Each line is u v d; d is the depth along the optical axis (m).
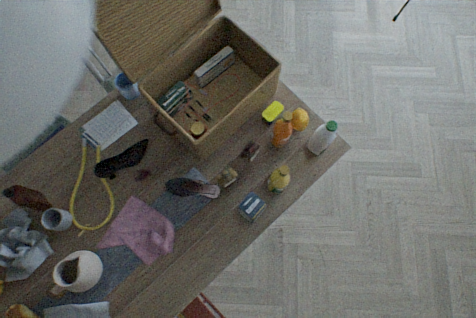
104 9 0.958
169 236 1.224
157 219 1.258
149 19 1.082
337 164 2.081
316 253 1.941
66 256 1.231
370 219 1.987
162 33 1.153
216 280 1.910
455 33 2.317
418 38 2.311
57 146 1.346
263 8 2.398
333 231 1.972
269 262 1.932
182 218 1.259
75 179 1.308
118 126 1.358
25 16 0.310
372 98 2.196
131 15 1.029
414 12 2.368
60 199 1.288
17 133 0.325
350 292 1.881
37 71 0.322
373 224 1.979
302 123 1.287
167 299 1.186
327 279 1.902
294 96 1.388
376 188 2.036
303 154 1.320
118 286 1.200
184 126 1.338
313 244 1.954
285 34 2.337
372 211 2.000
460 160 2.075
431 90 2.205
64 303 1.186
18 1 0.305
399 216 1.989
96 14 0.951
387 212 1.997
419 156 2.086
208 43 1.312
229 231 1.245
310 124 1.353
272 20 2.370
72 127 1.367
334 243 1.954
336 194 2.031
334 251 1.942
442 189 2.028
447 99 2.186
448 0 2.391
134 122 1.365
